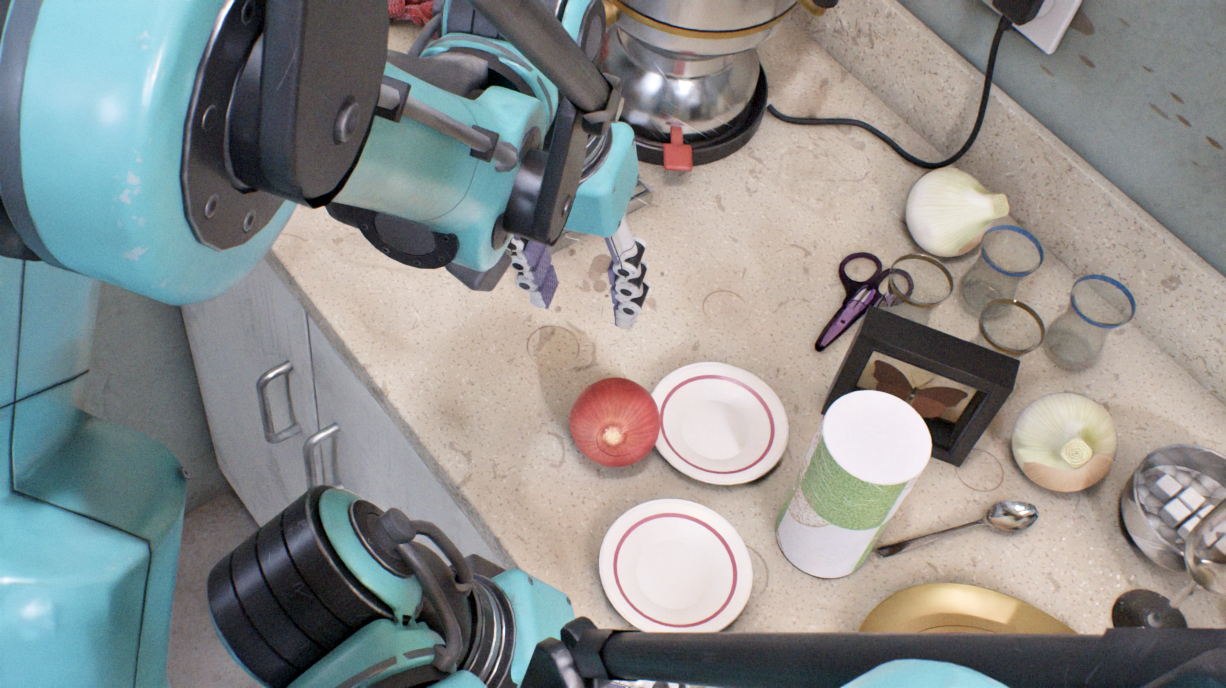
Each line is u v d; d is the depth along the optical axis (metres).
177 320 1.641
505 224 0.607
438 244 0.592
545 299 0.904
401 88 0.392
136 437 0.381
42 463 0.366
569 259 1.200
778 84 1.356
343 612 0.520
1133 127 1.150
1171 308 1.189
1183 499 1.090
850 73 1.376
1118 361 1.208
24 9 0.244
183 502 0.368
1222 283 1.140
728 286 1.204
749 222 1.249
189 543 1.965
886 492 0.935
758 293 1.204
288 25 0.252
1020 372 1.189
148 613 0.367
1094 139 1.188
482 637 0.592
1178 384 1.201
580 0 0.647
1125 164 1.174
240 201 0.293
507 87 0.631
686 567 1.039
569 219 0.772
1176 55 1.086
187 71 0.253
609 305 1.177
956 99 1.275
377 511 0.558
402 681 0.506
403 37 1.330
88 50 0.244
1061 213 1.238
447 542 0.573
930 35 1.272
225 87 0.266
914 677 0.216
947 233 1.205
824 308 1.203
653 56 1.222
